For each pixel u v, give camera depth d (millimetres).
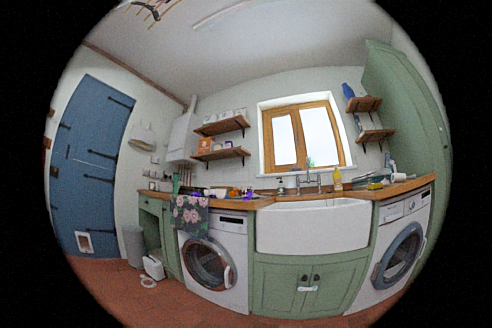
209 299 552
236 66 1345
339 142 1119
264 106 1508
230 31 837
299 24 678
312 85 1196
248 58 1221
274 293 413
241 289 504
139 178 1205
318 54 1014
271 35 881
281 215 513
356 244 334
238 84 1671
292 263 432
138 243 783
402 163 496
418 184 189
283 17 631
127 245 687
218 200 630
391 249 212
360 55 757
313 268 385
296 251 445
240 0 457
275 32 836
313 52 1006
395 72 284
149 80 1239
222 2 464
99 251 410
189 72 1350
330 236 402
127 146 1071
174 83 1491
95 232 473
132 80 999
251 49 1088
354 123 932
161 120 1559
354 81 965
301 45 950
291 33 817
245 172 1303
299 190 964
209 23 669
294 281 402
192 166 1661
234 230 613
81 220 340
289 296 377
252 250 522
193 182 1582
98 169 692
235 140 1451
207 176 1501
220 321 339
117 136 935
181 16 524
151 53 859
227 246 611
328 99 1237
